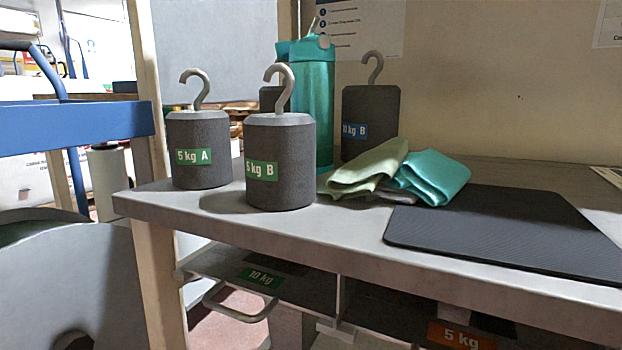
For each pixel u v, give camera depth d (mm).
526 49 580
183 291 1092
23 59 3977
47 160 1124
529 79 588
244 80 1185
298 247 303
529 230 301
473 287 237
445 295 248
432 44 648
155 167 864
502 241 280
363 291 427
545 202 375
